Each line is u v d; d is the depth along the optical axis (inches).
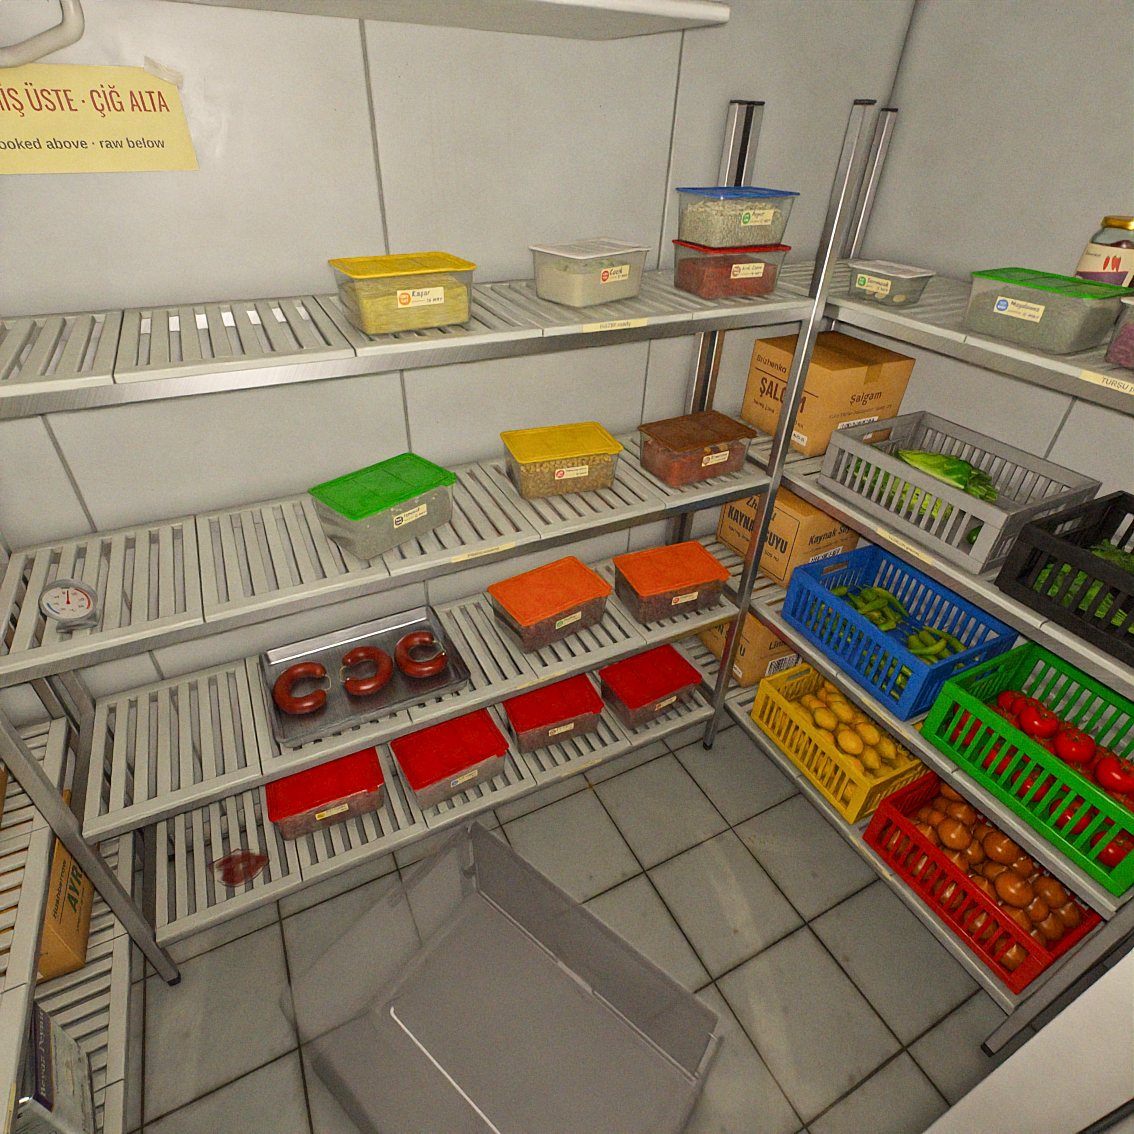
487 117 46.29
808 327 51.87
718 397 70.69
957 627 66.98
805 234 64.55
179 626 40.43
